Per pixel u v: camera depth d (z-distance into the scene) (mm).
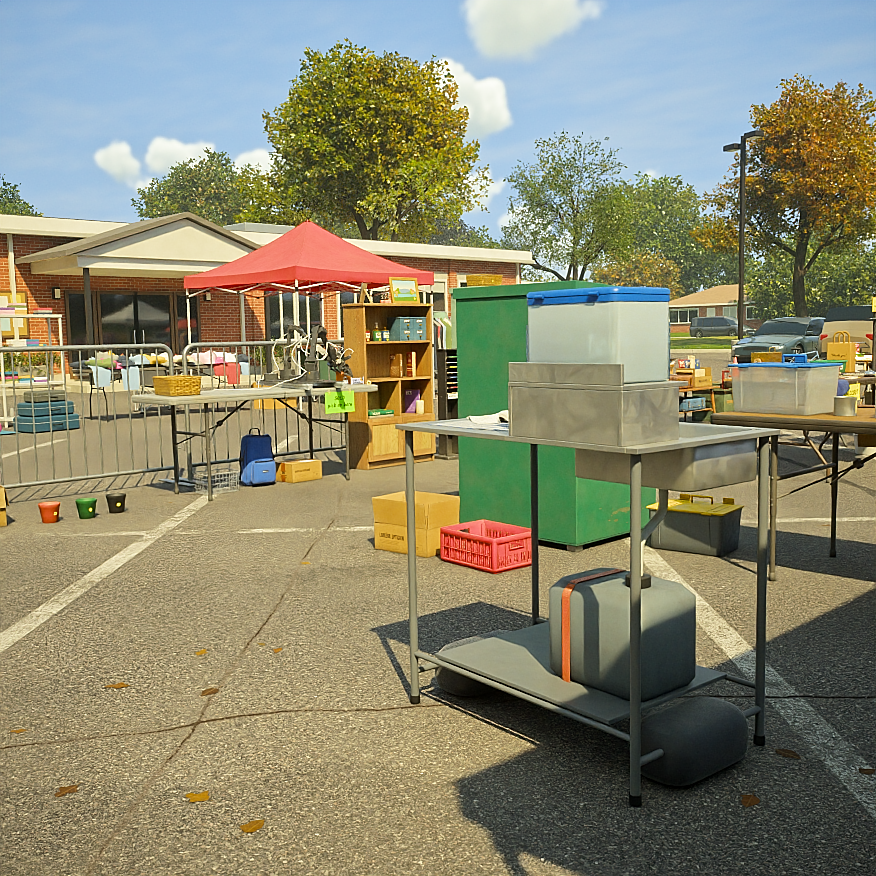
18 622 3916
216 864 2083
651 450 2210
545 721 2813
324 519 5999
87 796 2406
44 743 2729
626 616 2455
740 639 3523
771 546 4315
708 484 2416
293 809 2318
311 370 7441
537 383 2408
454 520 5057
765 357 7045
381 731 2765
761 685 2607
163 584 4478
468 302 5333
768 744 2630
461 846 2136
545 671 2720
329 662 3360
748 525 5565
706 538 4829
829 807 2279
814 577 4379
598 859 2073
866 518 5704
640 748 2292
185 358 7591
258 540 5413
